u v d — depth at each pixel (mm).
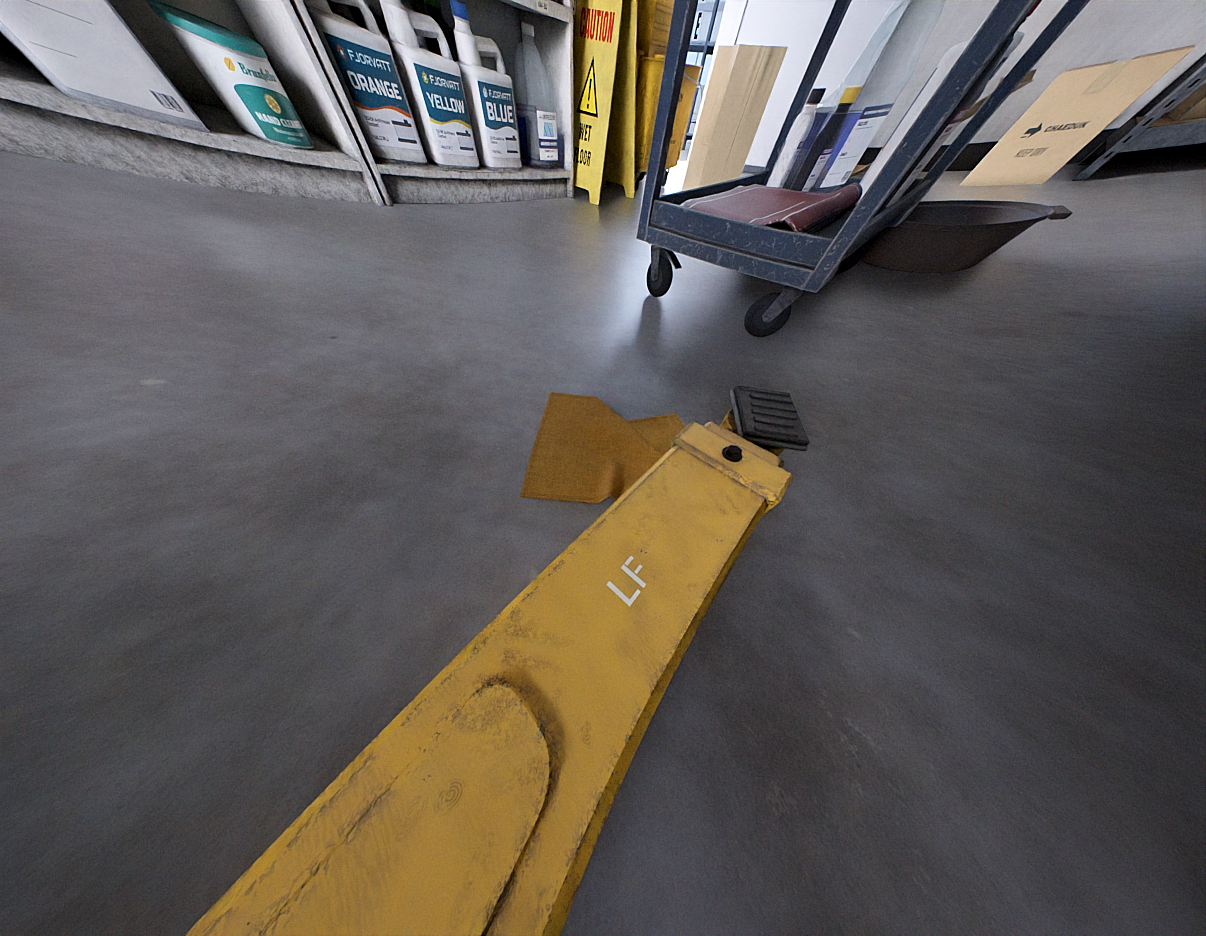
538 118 1398
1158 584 422
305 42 948
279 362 538
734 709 283
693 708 280
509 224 1245
